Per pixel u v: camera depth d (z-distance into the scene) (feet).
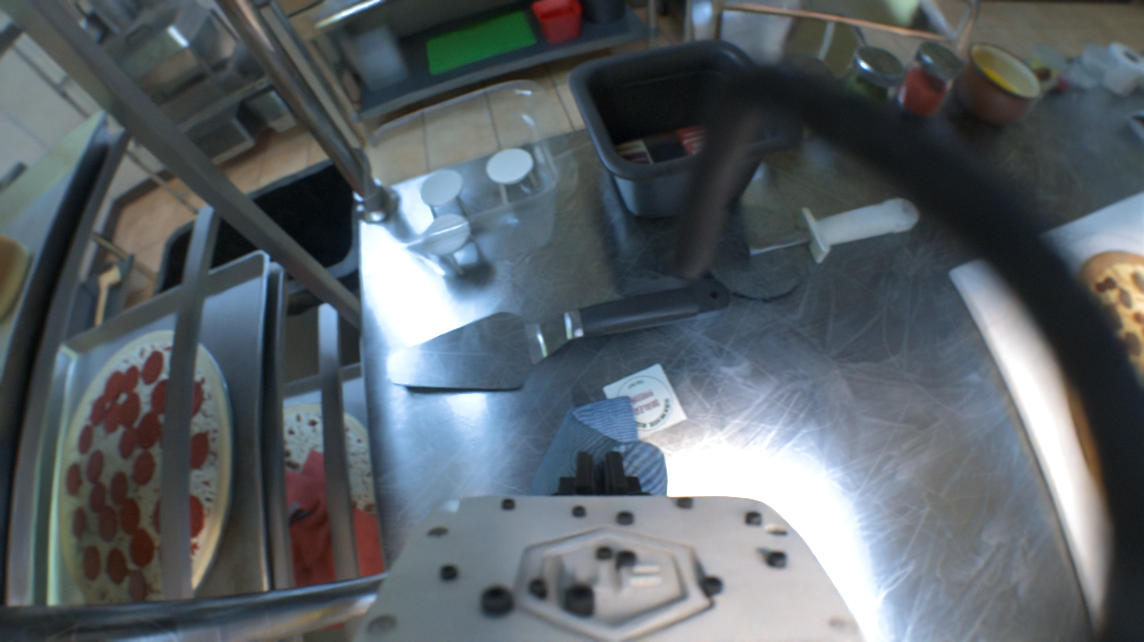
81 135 0.851
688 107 1.407
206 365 1.391
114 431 1.362
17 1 0.486
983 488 0.862
